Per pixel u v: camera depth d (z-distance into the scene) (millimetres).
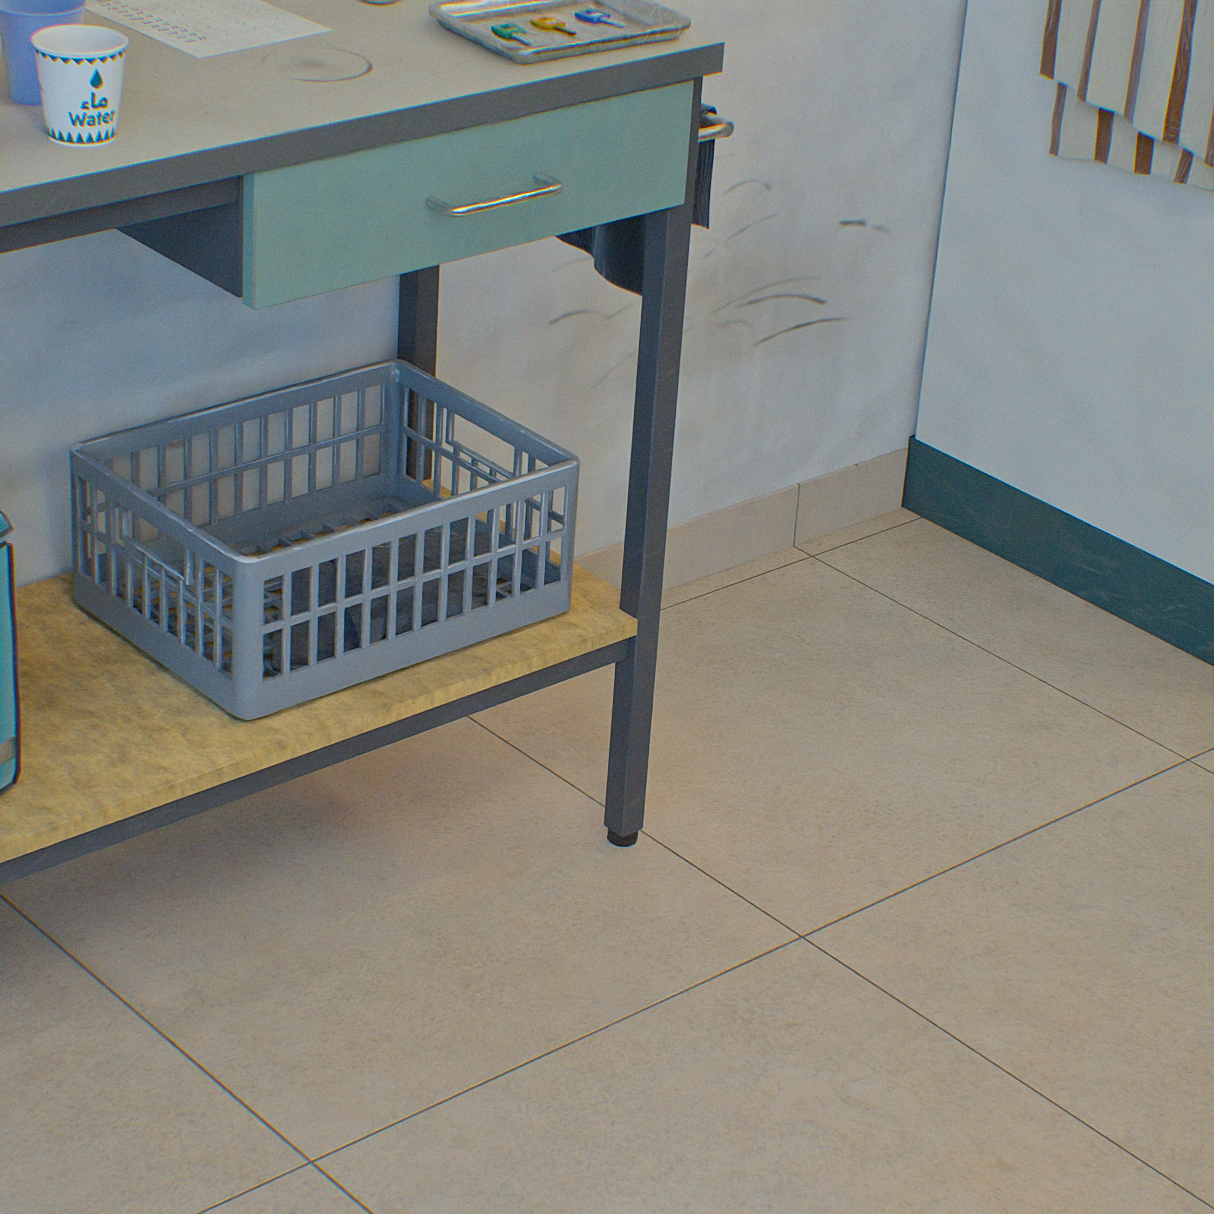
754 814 3224
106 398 2998
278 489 3196
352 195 2542
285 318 3110
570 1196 2643
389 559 2824
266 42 2666
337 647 2820
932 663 3547
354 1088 2760
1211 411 3483
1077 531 3692
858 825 3218
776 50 3435
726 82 3401
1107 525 3652
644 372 2909
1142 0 3327
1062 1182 2704
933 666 3541
